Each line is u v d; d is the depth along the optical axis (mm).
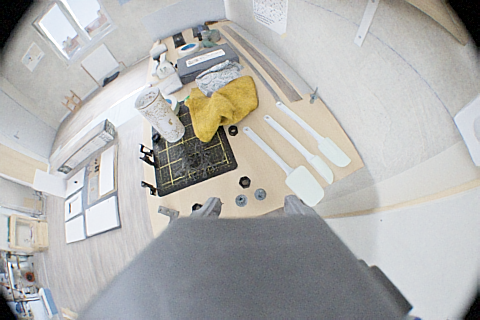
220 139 378
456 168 82
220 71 474
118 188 1207
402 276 181
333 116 399
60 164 1202
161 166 370
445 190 108
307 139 358
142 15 1410
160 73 491
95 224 1062
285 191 321
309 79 426
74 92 1831
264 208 314
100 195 1161
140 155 1300
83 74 1678
